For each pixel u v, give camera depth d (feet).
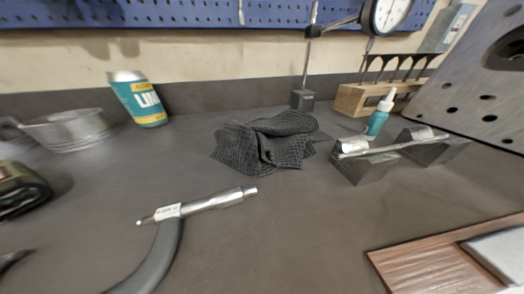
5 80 0.889
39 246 0.331
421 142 0.515
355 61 1.366
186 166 0.585
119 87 0.758
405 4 0.478
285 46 1.145
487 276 0.246
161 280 0.265
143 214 0.399
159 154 0.672
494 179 0.456
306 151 0.621
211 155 0.628
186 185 0.492
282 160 0.522
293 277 0.270
